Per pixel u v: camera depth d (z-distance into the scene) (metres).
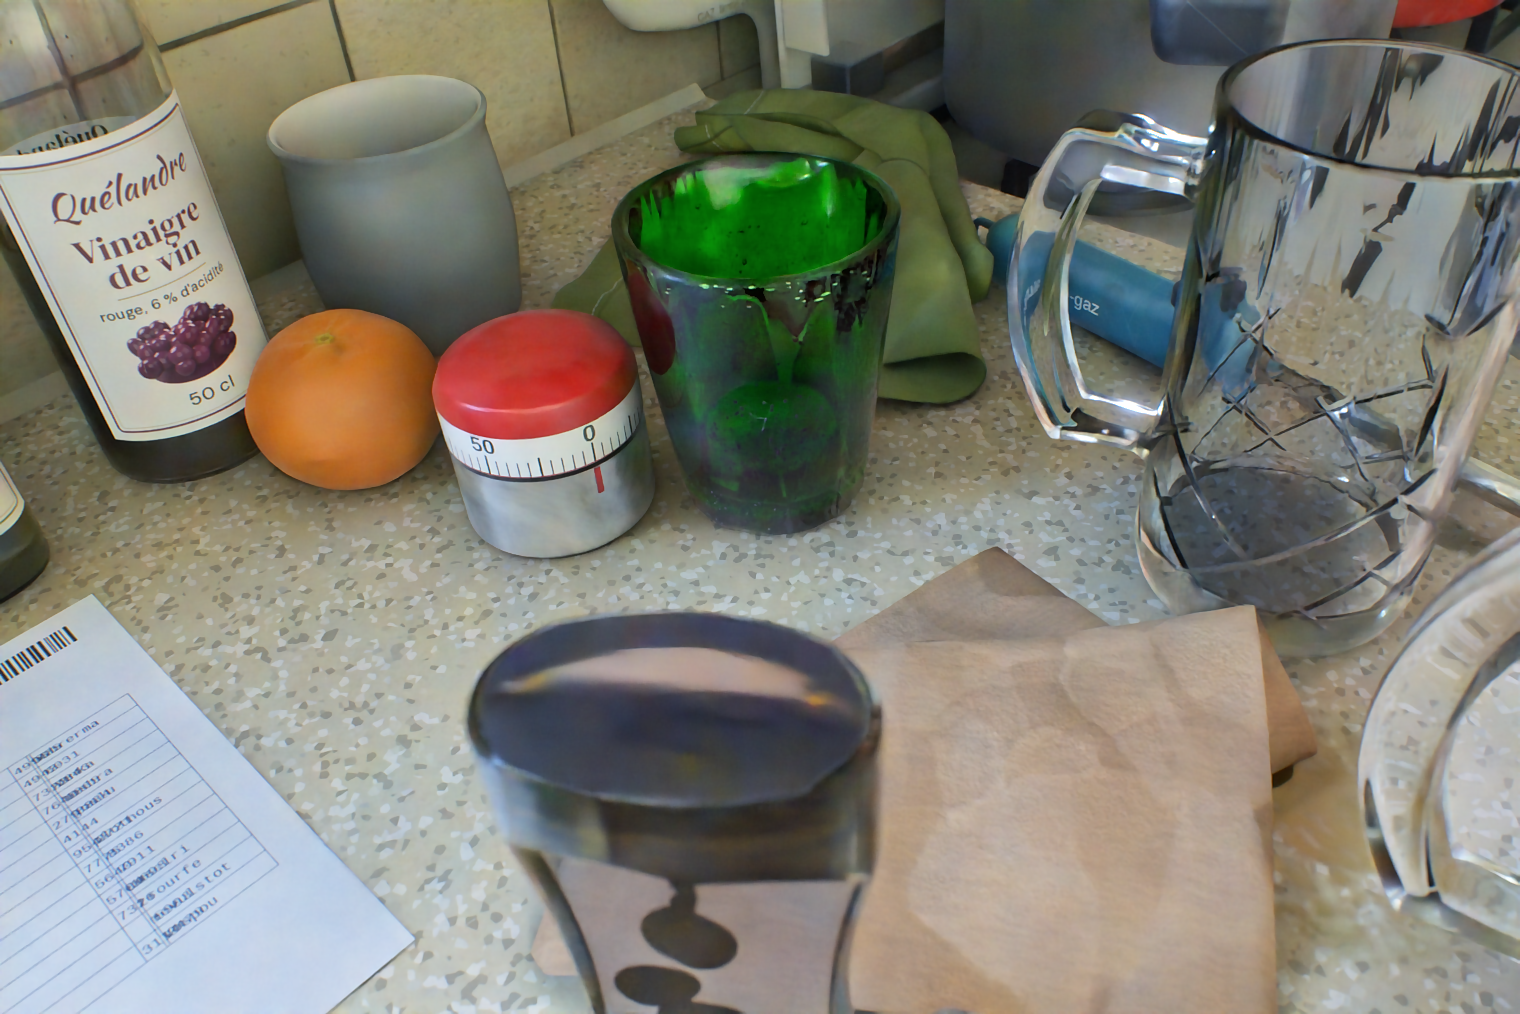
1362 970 0.262
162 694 0.344
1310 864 0.283
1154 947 0.257
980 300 0.472
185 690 0.346
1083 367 0.444
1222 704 0.292
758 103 0.602
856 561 0.371
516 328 0.370
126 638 0.362
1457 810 0.292
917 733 0.293
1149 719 0.291
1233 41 0.350
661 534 0.386
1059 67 0.533
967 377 0.436
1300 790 0.298
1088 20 0.513
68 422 0.454
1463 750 0.305
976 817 0.276
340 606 0.369
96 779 0.322
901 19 0.670
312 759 0.324
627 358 0.364
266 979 0.275
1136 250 0.507
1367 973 0.262
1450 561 0.357
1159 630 0.311
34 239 0.354
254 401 0.386
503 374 0.351
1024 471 0.400
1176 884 0.265
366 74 0.515
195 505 0.411
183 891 0.294
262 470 0.424
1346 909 0.274
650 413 0.437
